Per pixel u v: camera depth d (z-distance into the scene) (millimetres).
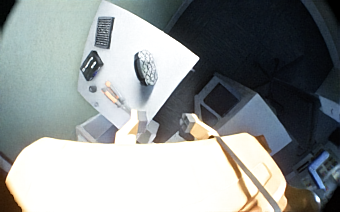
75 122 610
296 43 707
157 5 563
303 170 1172
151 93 374
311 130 294
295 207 91
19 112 178
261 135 379
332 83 542
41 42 172
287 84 440
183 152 59
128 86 383
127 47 323
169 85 348
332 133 811
